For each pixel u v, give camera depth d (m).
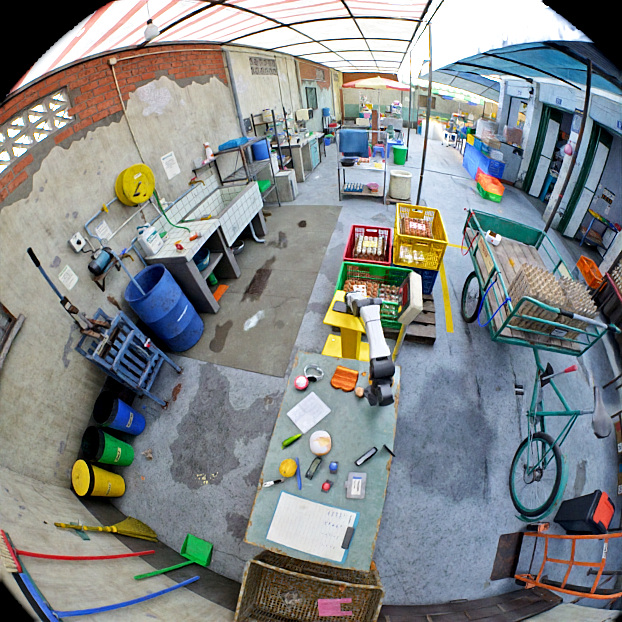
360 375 1.086
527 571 0.832
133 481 1.488
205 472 1.567
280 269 2.697
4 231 0.420
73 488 1.058
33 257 0.611
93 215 1.166
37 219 0.674
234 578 1.106
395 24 1.056
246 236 3.191
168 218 1.940
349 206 3.451
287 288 2.516
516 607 0.541
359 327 1.208
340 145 2.750
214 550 1.226
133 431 1.648
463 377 1.831
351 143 2.680
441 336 2.063
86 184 0.981
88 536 0.667
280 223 3.294
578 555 0.688
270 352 2.105
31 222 0.631
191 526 1.321
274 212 3.523
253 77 2.254
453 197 3.636
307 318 2.282
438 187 3.882
